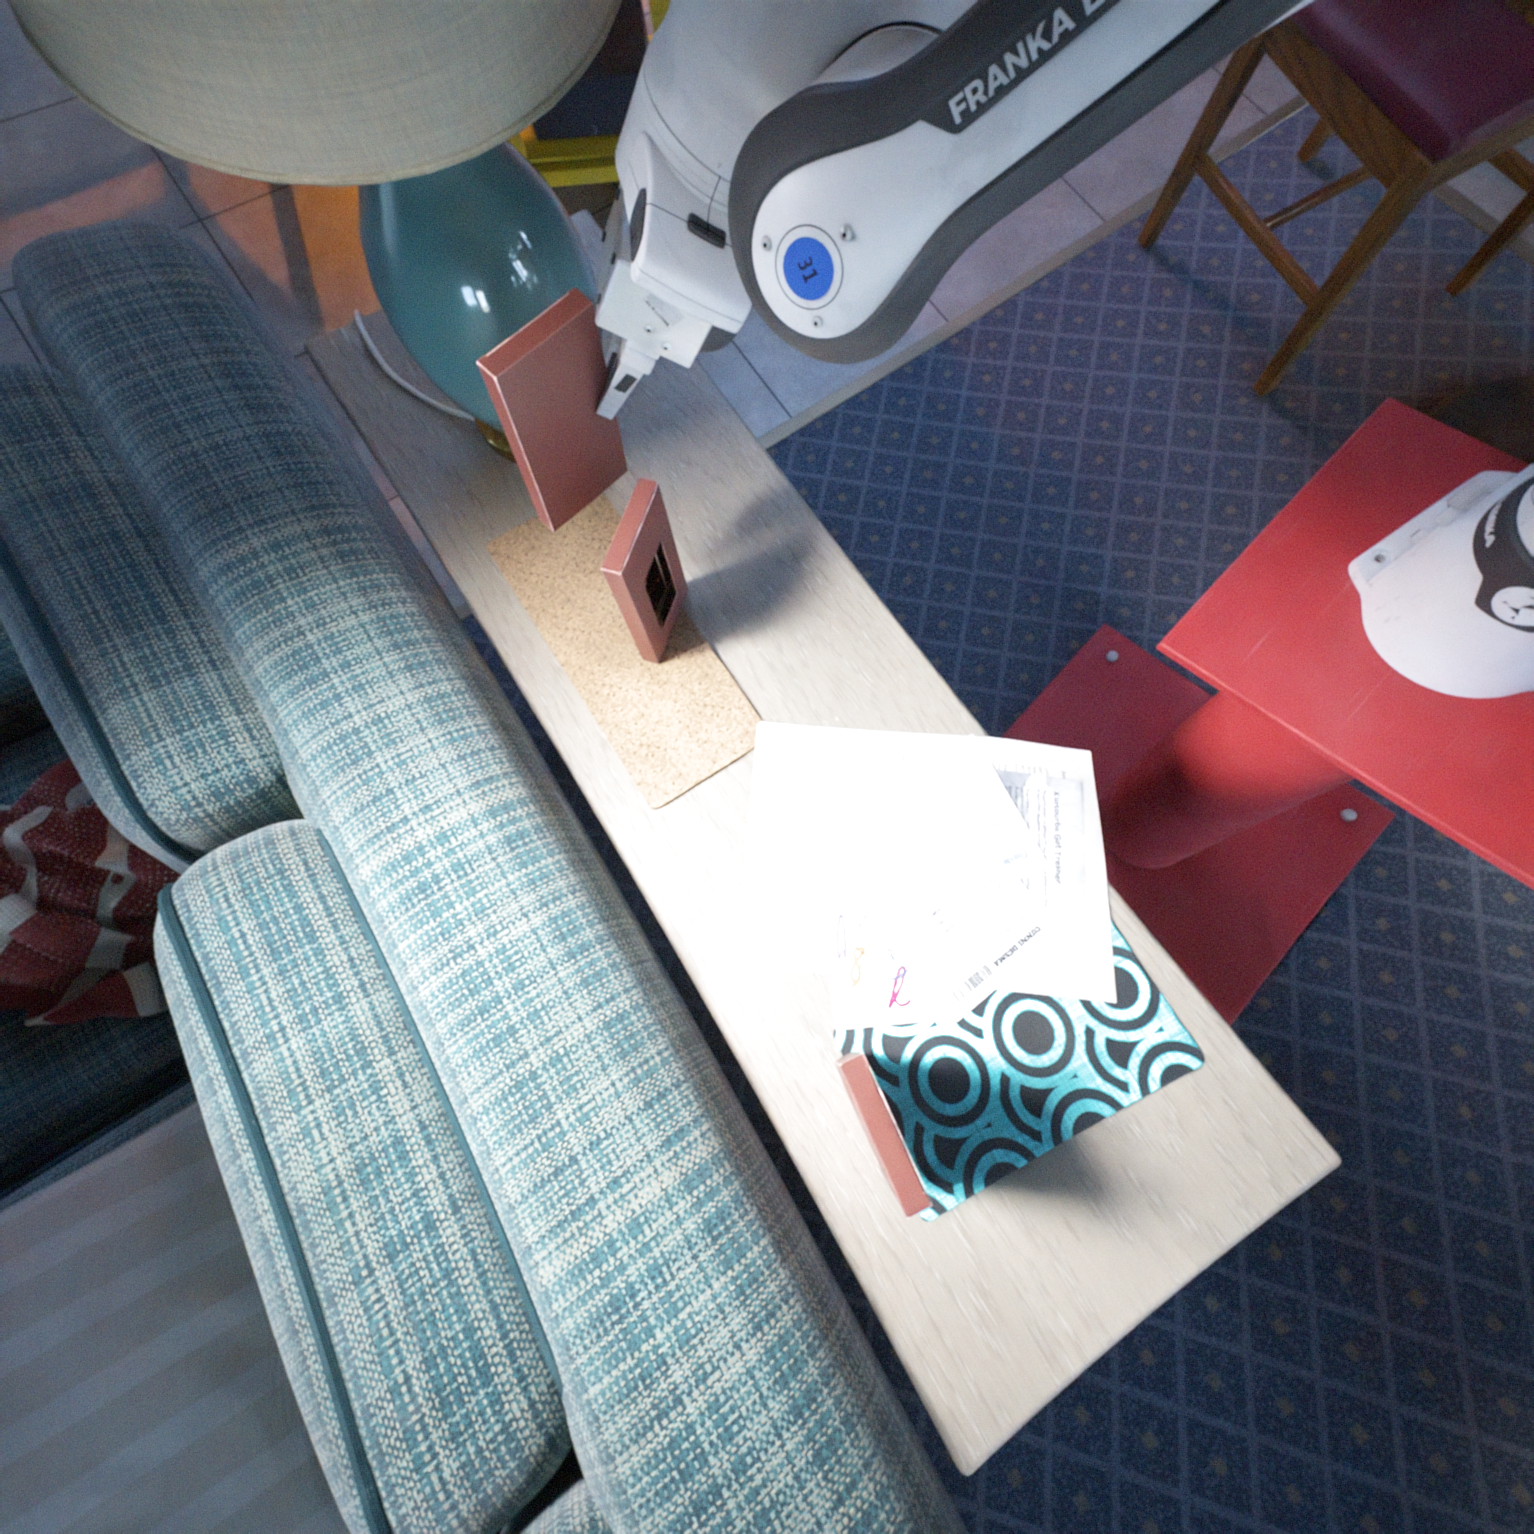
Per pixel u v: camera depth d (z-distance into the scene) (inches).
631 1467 21.33
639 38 71.70
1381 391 70.24
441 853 26.01
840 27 16.56
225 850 26.99
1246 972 56.02
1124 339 73.17
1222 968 56.13
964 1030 26.76
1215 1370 50.16
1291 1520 48.37
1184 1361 50.29
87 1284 33.29
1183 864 58.31
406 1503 21.29
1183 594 65.41
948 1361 24.27
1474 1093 54.16
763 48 16.57
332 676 28.05
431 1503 21.29
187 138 19.53
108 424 31.97
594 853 28.77
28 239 79.56
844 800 29.27
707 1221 22.89
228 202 80.82
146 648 28.78
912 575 66.92
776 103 17.34
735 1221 23.11
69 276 33.82
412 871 25.83
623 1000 25.01
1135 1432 49.41
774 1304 22.50
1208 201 77.10
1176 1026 26.65
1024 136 13.57
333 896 26.42
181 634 29.18
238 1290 33.70
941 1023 26.84
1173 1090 26.16
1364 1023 55.42
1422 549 30.41
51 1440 31.70
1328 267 74.23
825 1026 26.99
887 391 72.68
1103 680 62.86
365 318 36.90
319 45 17.95
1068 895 27.95
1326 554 33.48
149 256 34.56
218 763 27.49
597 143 74.14
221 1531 31.51
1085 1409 49.73
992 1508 48.62
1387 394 70.12
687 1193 23.07
